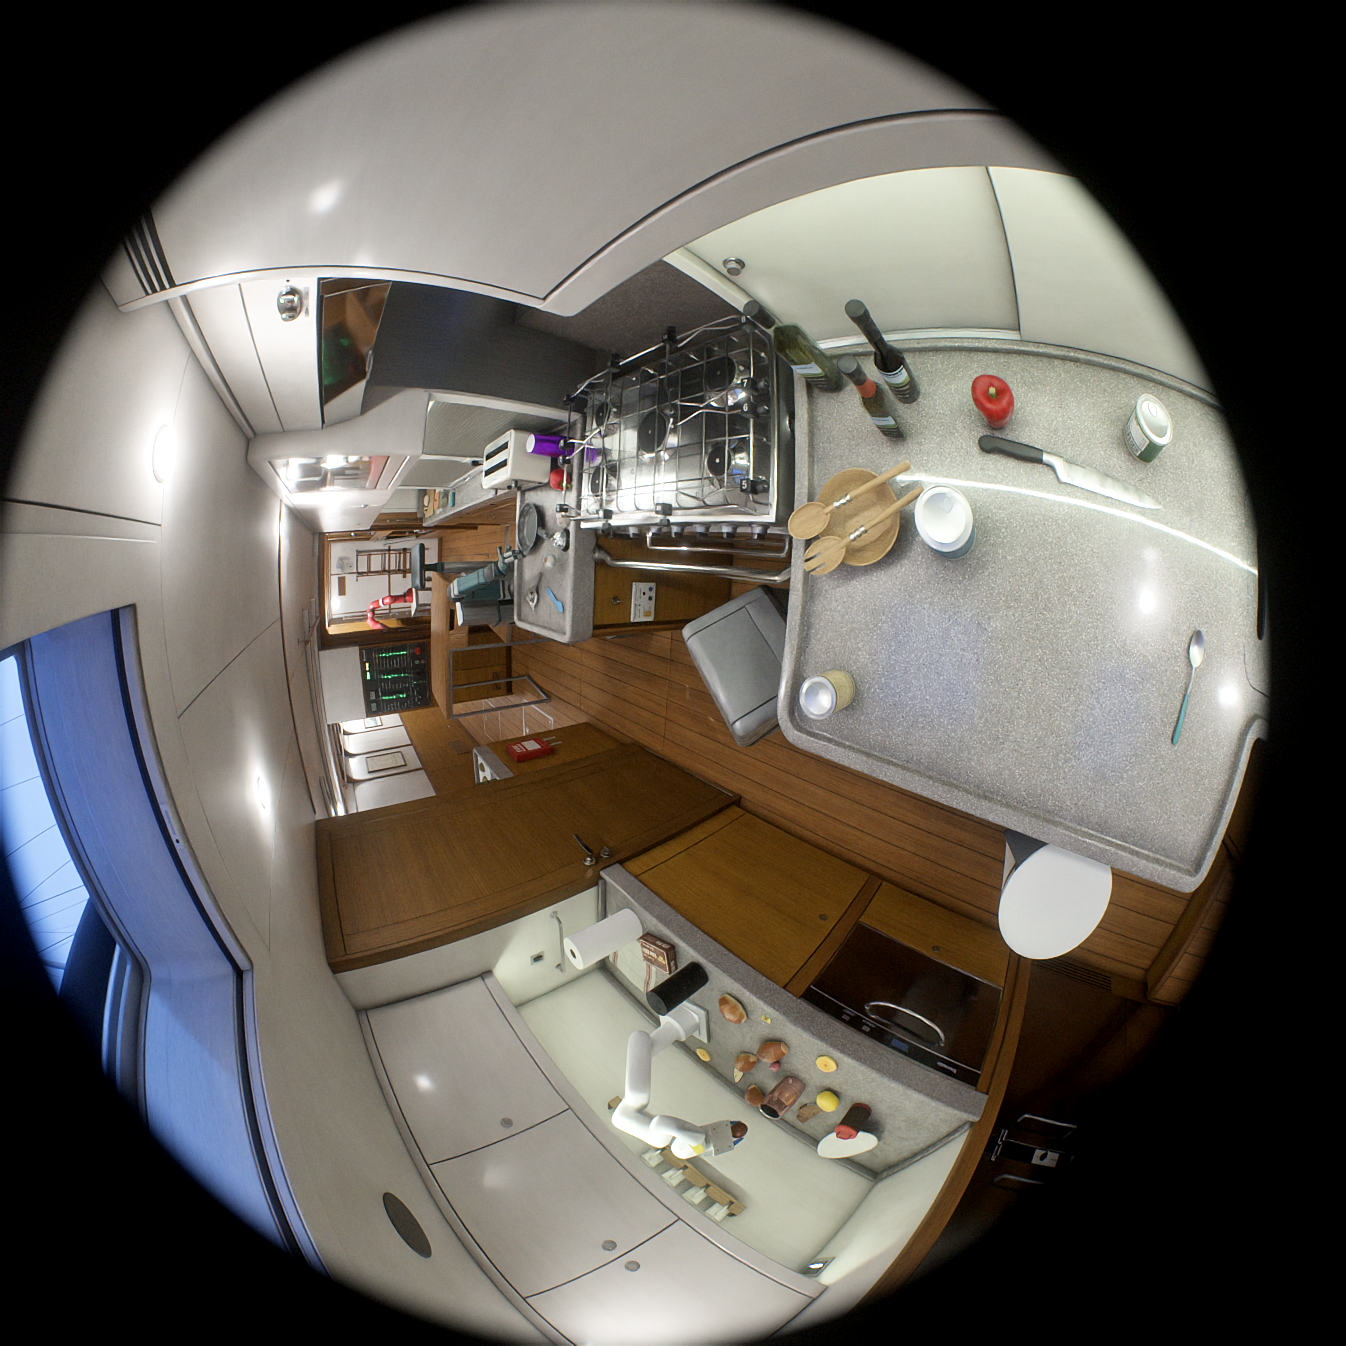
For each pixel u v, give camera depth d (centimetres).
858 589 70.1
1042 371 29.4
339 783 339.6
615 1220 39.4
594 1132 68.9
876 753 69.9
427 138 8.4
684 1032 111.3
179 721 35.1
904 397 51.5
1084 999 38.8
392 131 6.6
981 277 23.6
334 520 221.7
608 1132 69.2
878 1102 57.4
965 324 36.5
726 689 109.5
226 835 45.5
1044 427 33.3
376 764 469.1
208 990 25.9
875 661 69.0
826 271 39.6
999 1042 49.1
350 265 19.8
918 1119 45.0
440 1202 35.0
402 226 17.1
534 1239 30.3
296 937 66.7
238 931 35.9
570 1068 113.4
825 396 67.0
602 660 299.1
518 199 17.3
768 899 138.6
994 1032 53.6
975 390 37.6
